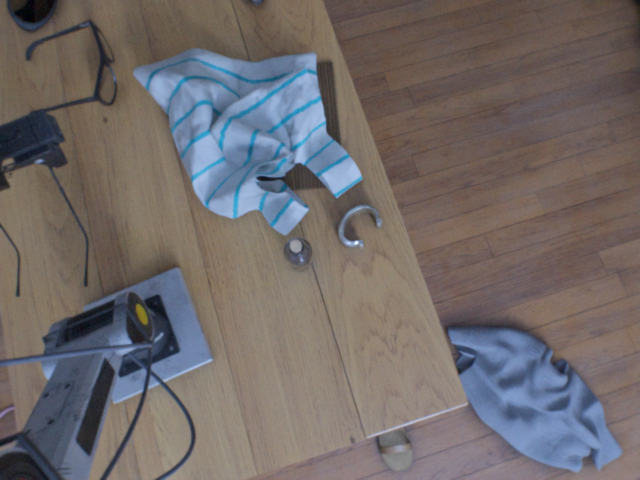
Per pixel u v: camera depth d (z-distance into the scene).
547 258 1.413
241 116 0.655
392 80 1.557
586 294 1.387
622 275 1.401
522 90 1.549
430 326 0.637
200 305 0.643
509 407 1.260
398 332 0.635
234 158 0.653
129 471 0.593
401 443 1.276
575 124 1.520
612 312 1.375
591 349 1.349
